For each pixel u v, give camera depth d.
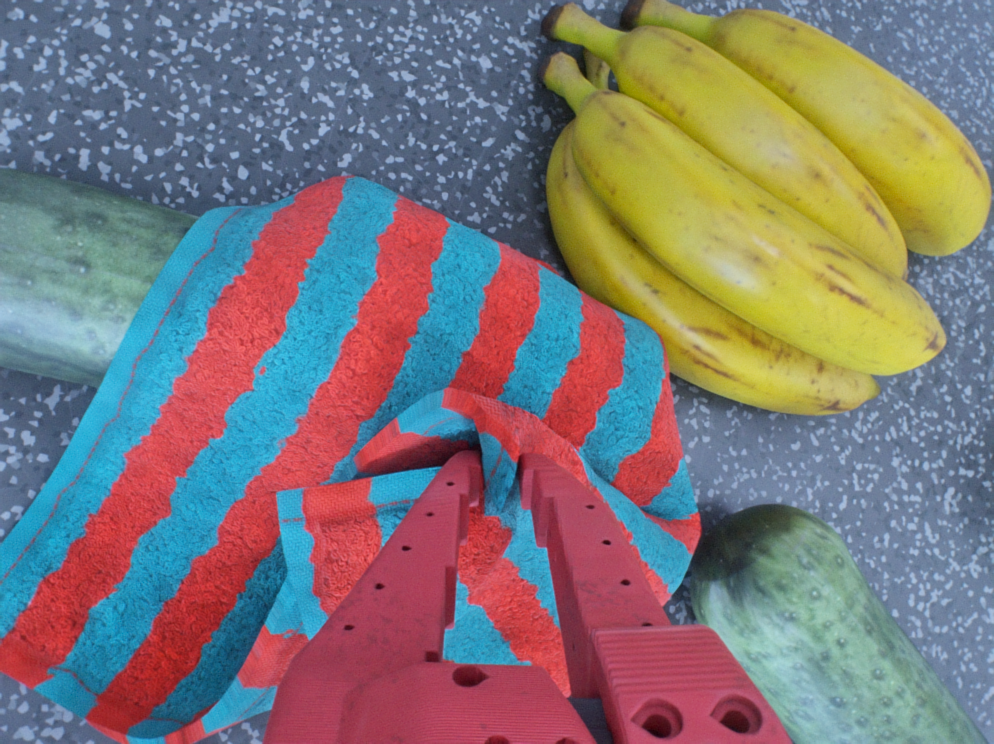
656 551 0.220
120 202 0.201
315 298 0.196
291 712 0.099
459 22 0.288
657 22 0.294
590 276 0.260
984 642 0.310
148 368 0.192
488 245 0.220
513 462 0.155
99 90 0.245
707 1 0.325
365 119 0.270
